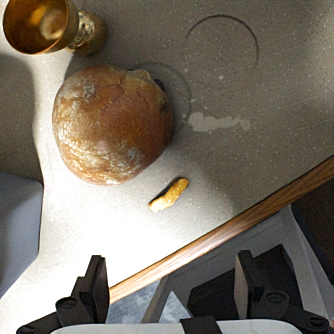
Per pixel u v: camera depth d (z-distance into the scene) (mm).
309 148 321
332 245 1225
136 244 367
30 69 354
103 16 332
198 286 1087
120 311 1413
